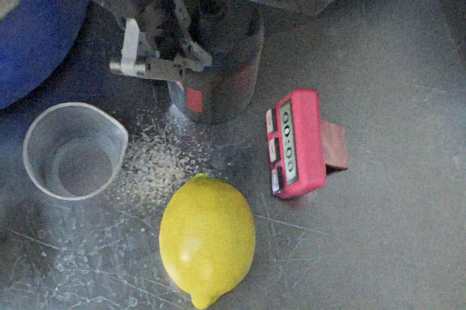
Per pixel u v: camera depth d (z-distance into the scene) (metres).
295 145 0.898
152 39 0.746
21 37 0.824
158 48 0.752
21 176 0.962
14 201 0.960
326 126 0.932
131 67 0.700
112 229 0.957
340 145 0.953
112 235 0.956
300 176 0.894
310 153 0.894
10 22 0.785
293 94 0.901
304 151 0.893
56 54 0.923
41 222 0.958
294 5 0.619
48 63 0.922
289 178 0.914
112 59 0.705
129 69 0.701
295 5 0.619
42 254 0.955
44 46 0.882
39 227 0.957
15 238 0.957
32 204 0.960
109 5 0.674
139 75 0.702
